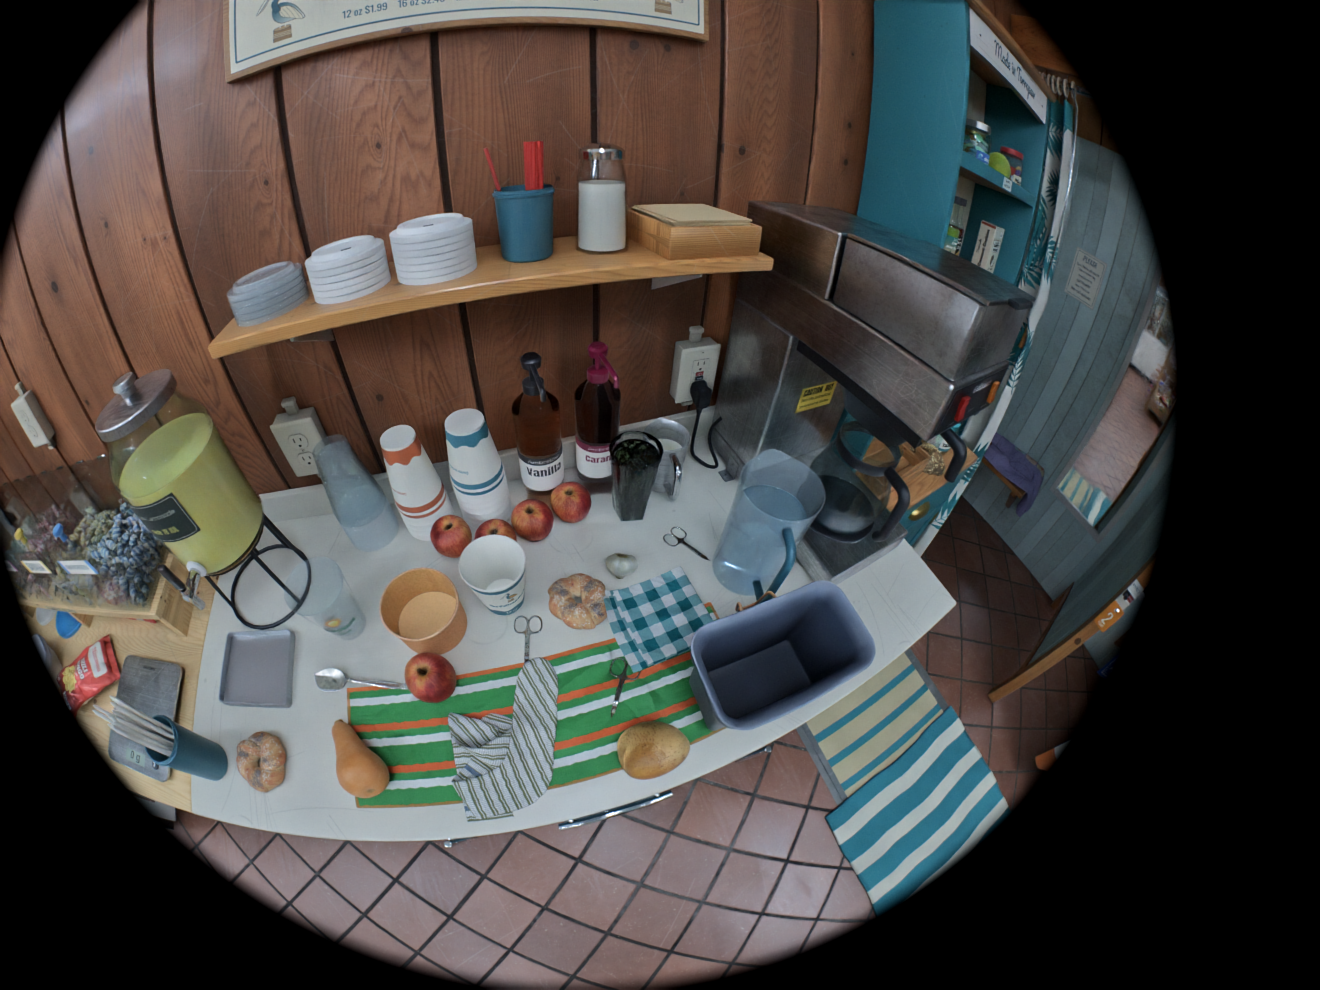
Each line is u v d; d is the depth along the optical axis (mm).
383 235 487
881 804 668
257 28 253
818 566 548
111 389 419
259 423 570
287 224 430
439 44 364
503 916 526
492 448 626
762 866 615
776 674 452
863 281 402
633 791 347
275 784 282
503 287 418
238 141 341
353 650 488
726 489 749
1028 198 500
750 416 685
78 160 215
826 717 1000
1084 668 647
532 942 450
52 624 311
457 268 424
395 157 434
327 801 294
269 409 564
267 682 412
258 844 525
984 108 539
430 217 445
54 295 286
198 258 399
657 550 648
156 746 191
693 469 796
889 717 929
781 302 552
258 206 400
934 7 285
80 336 347
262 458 606
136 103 231
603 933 482
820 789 793
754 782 869
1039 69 486
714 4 397
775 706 325
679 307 689
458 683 465
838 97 518
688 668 480
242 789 264
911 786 678
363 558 625
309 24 280
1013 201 578
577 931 490
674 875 641
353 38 313
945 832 463
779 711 314
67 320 320
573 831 789
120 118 228
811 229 457
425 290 403
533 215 427
